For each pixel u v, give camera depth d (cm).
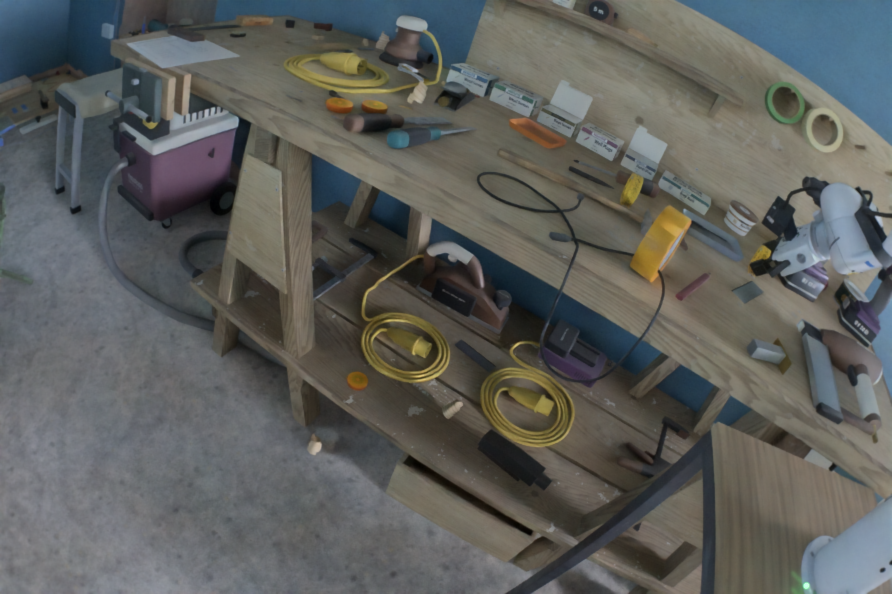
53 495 82.3
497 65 123.7
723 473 46.1
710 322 64.3
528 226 68.7
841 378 65.9
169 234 170.2
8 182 158.5
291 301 104.6
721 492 44.1
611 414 130.8
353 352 121.5
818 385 57.7
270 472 114.3
